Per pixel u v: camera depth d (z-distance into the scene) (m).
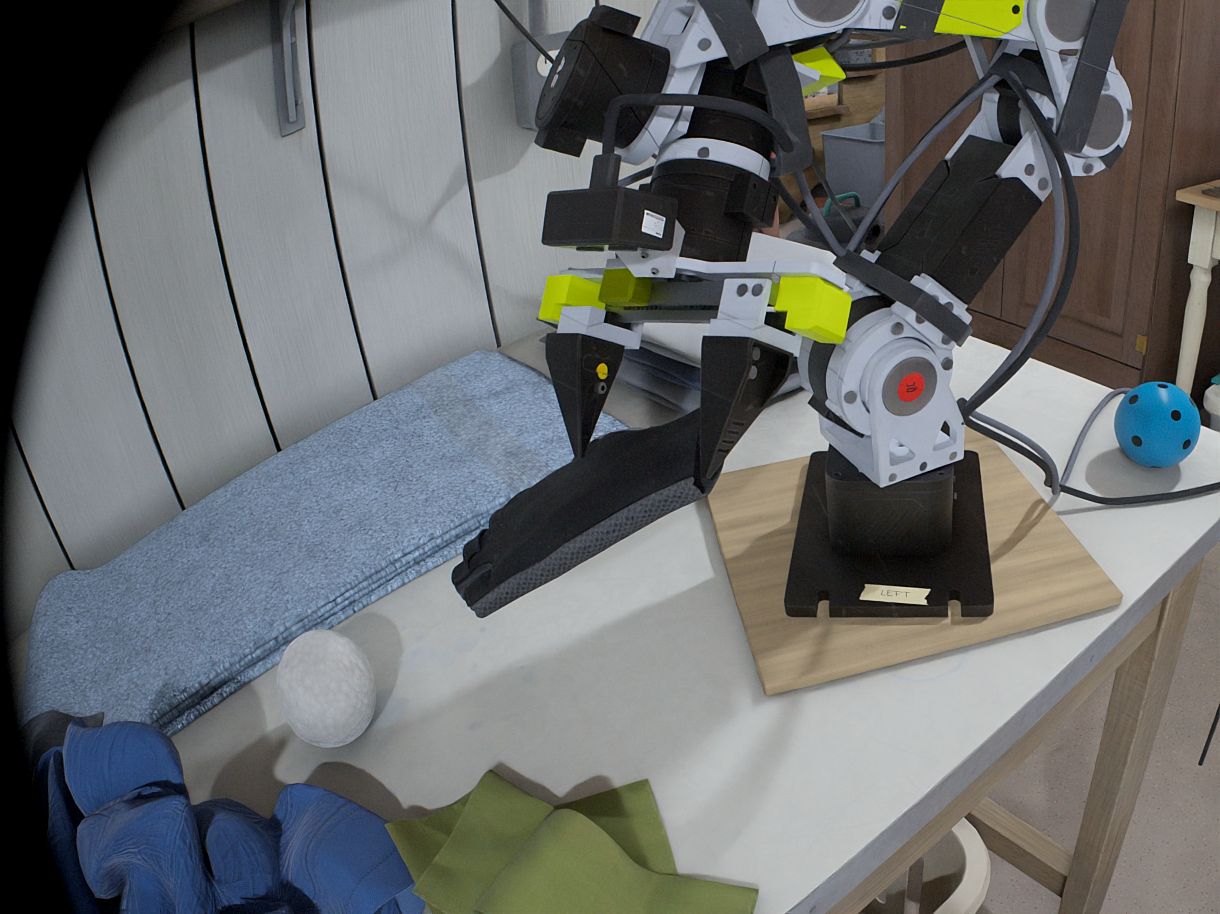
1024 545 0.592
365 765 0.418
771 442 0.709
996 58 0.482
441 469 0.636
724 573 0.574
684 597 0.554
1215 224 1.823
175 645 0.443
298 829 0.347
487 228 0.801
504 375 0.769
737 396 0.348
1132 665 0.814
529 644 0.511
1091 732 1.582
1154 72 1.697
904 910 1.198
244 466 0.664
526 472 0.629
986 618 0.534
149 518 0.577
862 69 0.482
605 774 0.436
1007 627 0.530
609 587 0.558
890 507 0.543
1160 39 1.642
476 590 0.360
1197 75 1.740
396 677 0.477
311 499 0.602
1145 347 2.093
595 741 0.453
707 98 0.315
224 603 0.486
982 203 0.463
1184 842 1.384
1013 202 0.473
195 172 0.487
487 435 0.678
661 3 0.349
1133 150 1.845
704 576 0.571
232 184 0.530
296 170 0.584
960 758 0.459
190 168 0.480
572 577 0.565
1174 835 1.396
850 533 0.553
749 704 0.483
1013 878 1.330
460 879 0.361
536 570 0.360
